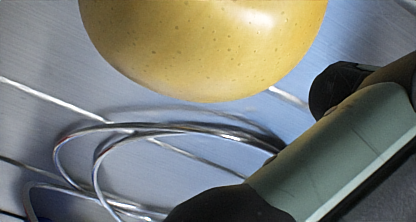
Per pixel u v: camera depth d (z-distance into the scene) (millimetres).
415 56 95
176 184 494
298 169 87
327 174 87
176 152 445
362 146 89
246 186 89
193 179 485
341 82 147
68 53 357
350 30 328
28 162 476
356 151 88
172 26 205
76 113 408
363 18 319
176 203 525
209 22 204
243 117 405
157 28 207
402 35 329
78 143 446
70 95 394
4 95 398
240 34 207
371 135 89
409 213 89
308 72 361
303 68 358
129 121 417
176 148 444
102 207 540
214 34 206
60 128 430
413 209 90
